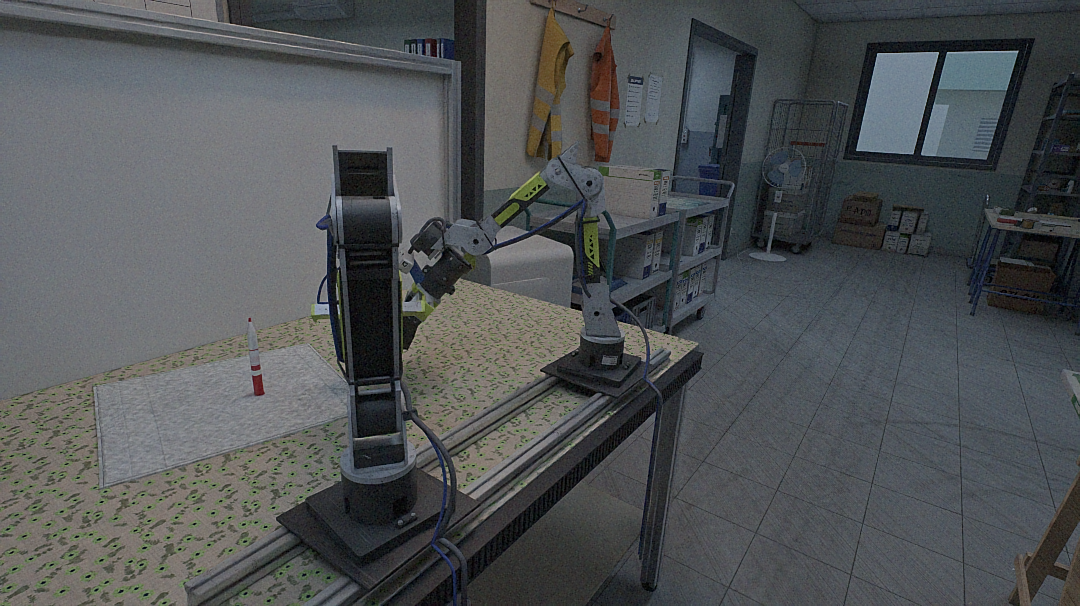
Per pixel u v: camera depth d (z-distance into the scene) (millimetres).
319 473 856
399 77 1568
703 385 3034
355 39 5754
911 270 5940
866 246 6967
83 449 883
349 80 1442
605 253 3207
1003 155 6303
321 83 1381
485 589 1364
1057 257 5487
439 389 1136
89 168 1041
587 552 1498
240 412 1006
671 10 3699
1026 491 2256
